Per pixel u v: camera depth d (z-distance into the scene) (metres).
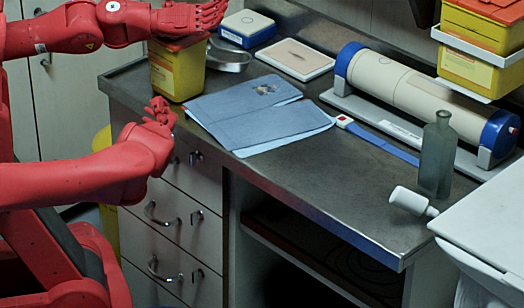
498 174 1.942
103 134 2.903
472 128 2.071
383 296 2.103
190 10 2.195
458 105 2.097
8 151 2.043
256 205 2.320
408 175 2.090
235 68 2.406
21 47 2.161
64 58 2.885
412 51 2.319
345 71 2.266
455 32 1.993
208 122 2.229
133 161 1.812
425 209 1.957
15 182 1.716
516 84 2.030
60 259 2.265
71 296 2.286
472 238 1.781
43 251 2.242
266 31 2.535
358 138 2.200
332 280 2.135
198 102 2.299
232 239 2.323
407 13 2.285
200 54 2.274
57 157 3.026
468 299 1.892
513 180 1.926
